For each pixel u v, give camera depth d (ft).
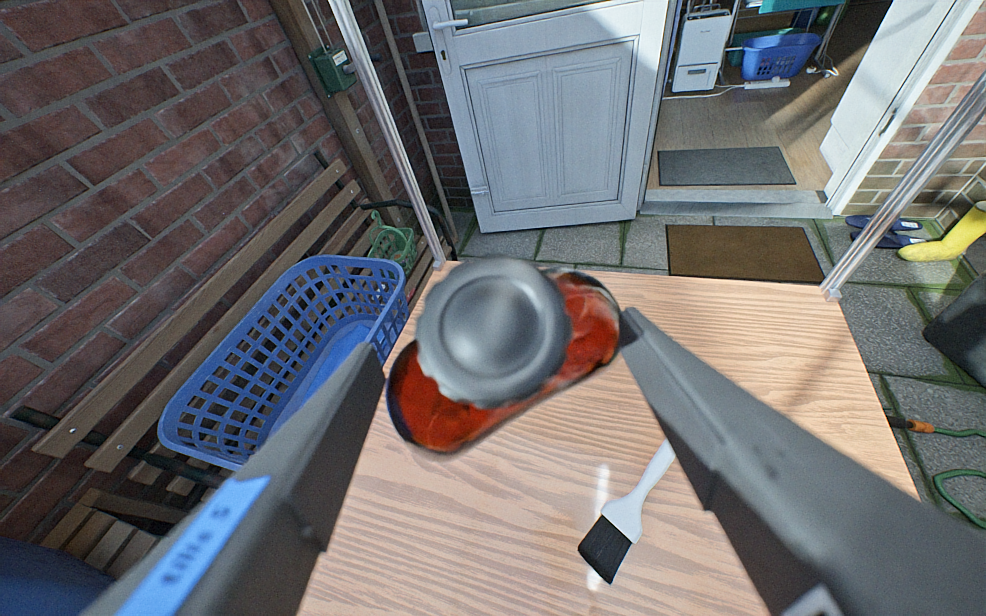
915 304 4.617
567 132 5.444
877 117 5.142
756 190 6.600
